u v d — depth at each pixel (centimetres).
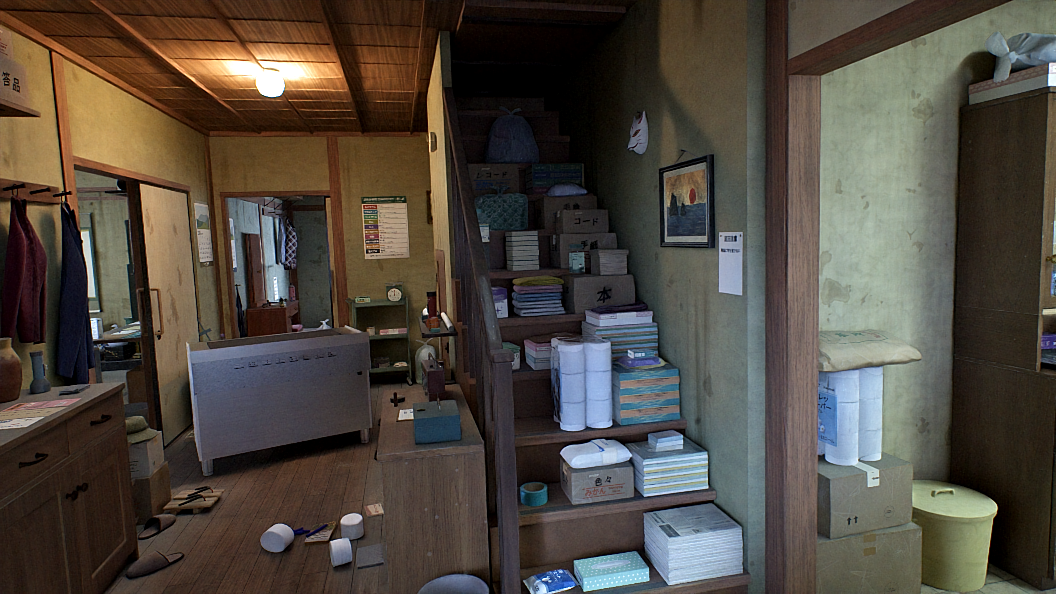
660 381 246.1
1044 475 220.8
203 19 277.1
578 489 218.1
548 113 409.9
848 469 212.8
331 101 445.5
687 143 234.7
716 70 211.0
